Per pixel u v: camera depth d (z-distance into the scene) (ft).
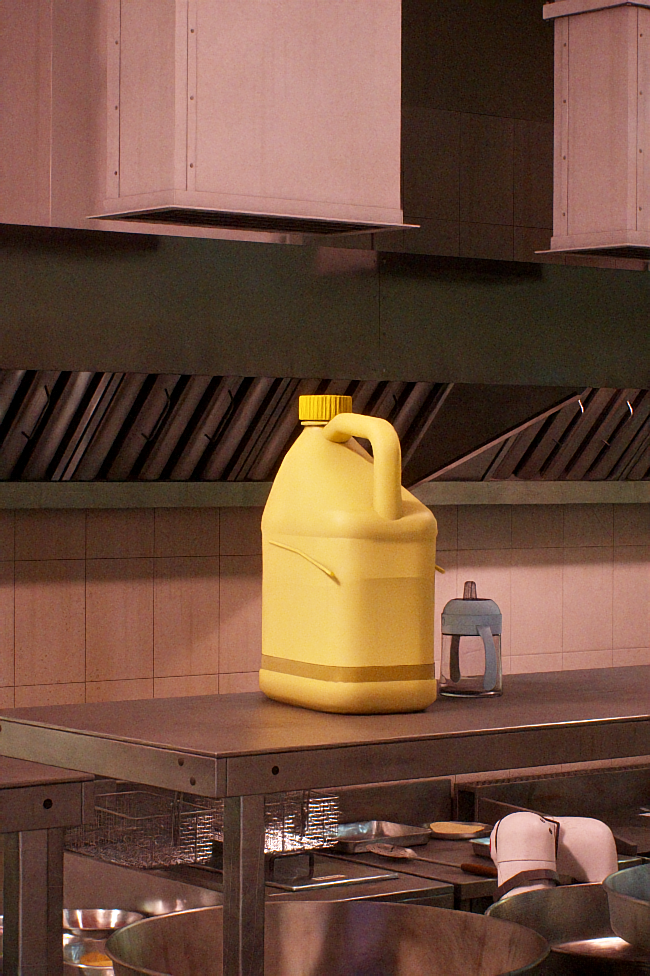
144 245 15.958
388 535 7.788
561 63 16.817
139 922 8.487
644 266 23.151
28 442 18.098
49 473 18.339
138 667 19.640
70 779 6.253
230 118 14.276
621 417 21.345
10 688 18.902
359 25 14.866
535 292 18.128
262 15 14.409
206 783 6.813
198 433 18.762
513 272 17.987
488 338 17.843
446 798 21.517
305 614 7.911
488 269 17.833
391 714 7.815
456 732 7.331
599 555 22.837
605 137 16.479
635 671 9.444
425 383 19.644
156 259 16.019
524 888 10.605
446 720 7.647
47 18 17.134
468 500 20.915
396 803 21.160
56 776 6.250
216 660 20.118
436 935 8.758
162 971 8.549
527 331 18.083
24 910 6.272
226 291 16.374
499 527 22.048
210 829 19.420
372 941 8.851
